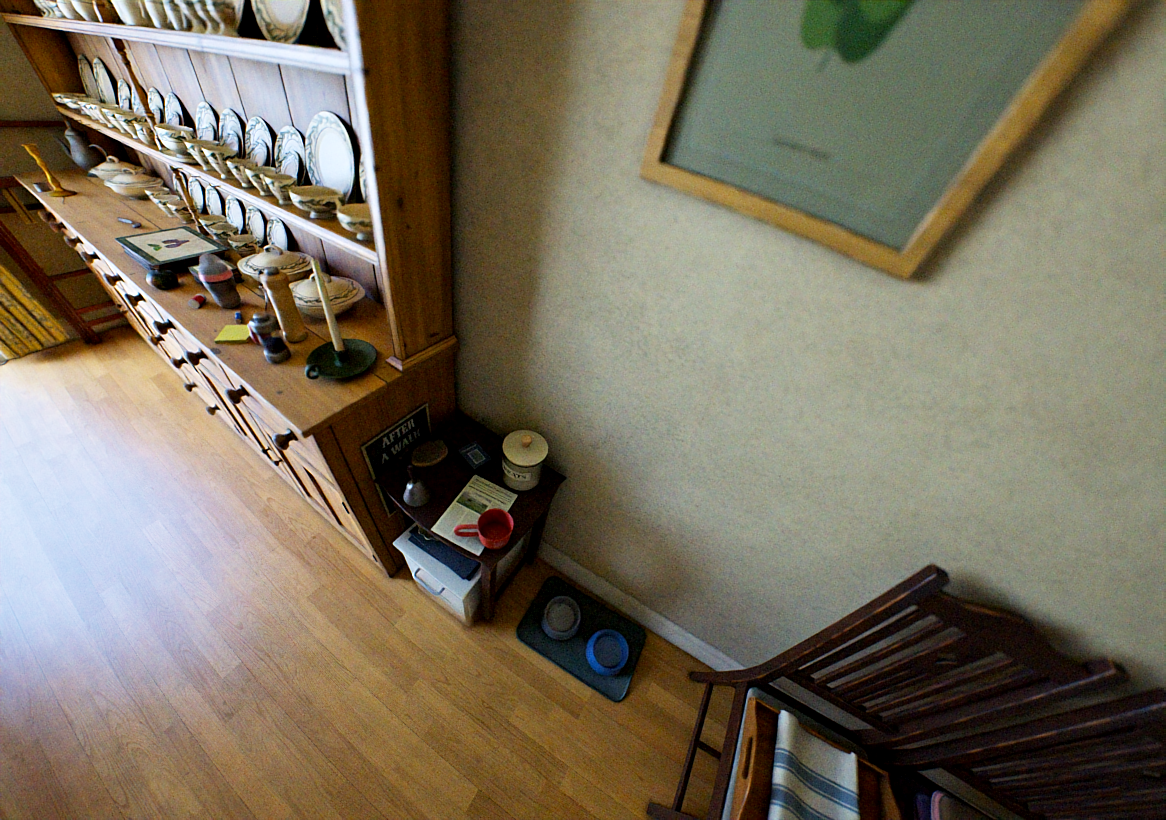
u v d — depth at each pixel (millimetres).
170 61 933
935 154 355
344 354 807
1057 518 484
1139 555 444
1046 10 259
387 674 1118
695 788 1051
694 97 444
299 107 774
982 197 359
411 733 1019
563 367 875
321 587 1262
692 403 744
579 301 746
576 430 980
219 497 1402
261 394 710
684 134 476
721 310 606
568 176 606
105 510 1241
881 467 601
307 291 883
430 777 952
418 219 687
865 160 392
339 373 797
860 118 372
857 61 346
